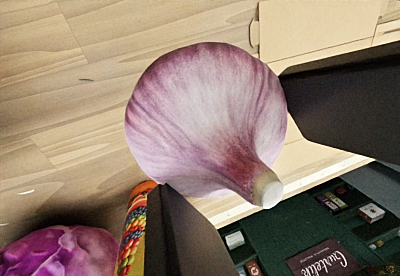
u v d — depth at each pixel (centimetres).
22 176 18.6
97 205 22.7
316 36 20.8
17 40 14.0
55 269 14.9
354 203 178.9
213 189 5.3
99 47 15.7
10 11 13.2
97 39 15.4
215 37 18.0
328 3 19.5
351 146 5.4
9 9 13.2
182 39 17.2
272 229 162.9
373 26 22.3
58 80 15.9
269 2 17.7
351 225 162.4
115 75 17.0
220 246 5.6
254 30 18.5
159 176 5.8
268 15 18.2
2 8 13.1
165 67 5.1
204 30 17.4
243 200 30.5
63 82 16.0
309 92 5.2
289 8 18.5
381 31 23.0
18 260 14.8
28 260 15.0
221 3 16.8
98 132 18.8
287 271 133.8
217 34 17.9
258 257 148.0
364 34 22.5
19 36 14.0
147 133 5.2
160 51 17.1
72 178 20.2
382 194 117.8
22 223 20.9
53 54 15.0
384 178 116.7
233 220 32.2
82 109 17.4
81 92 16.8
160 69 5.1
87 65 16.0
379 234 151.4
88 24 14.8
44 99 16.2
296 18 19.2
